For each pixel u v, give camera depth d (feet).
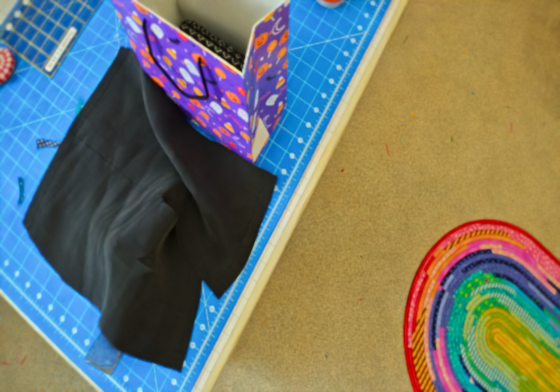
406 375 4.767
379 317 4.905
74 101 2.171
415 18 5.766
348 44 2.257
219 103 1.703
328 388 4.732
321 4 2.300
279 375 4.757
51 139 2.125
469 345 4.818
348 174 5.268
